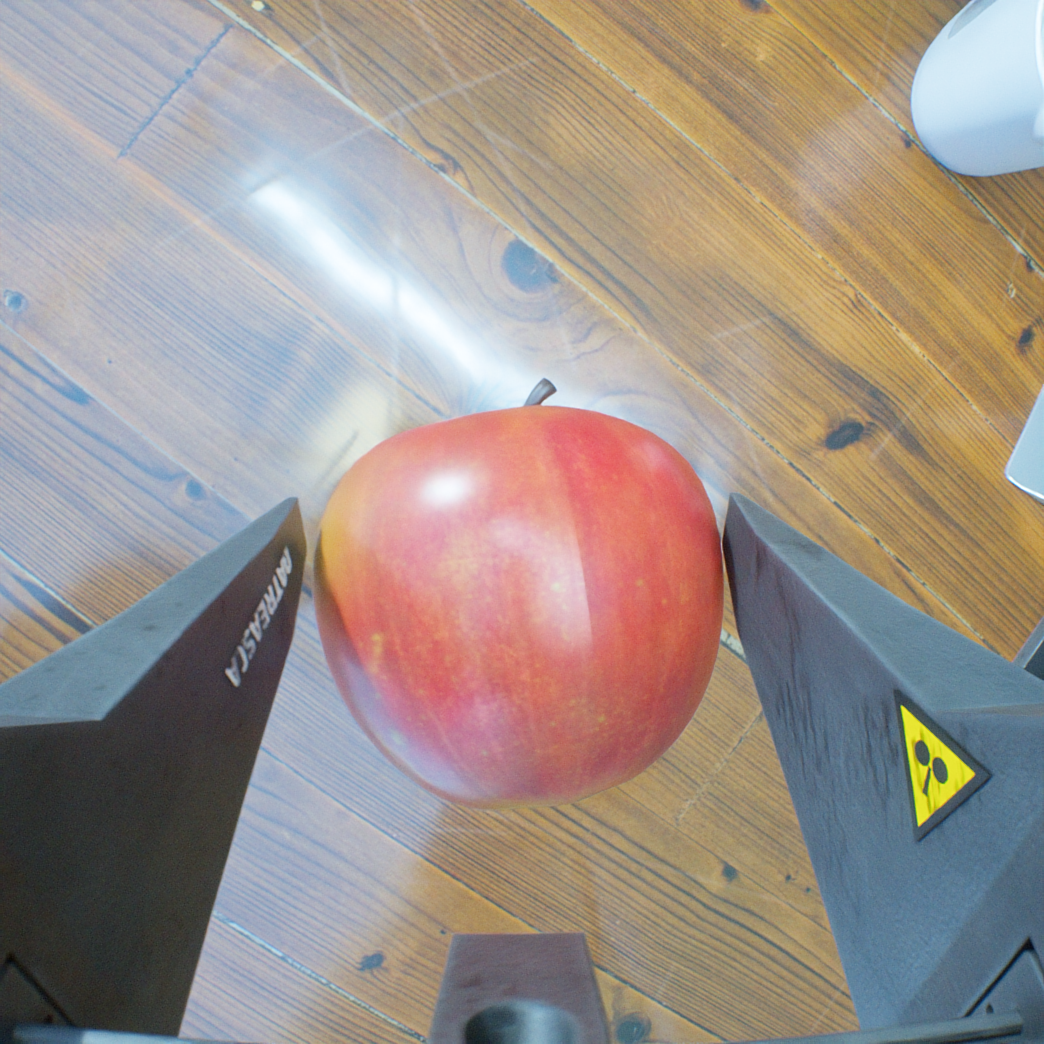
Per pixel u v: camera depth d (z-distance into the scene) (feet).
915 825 0.249
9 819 0.197
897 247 1.133
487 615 0.342
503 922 1.138
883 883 0.271
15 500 1.009
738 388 1.118
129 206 0.998
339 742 1.088
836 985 1.220
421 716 0.360
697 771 1.156
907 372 1.150
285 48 1.006
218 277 1.021
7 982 0.189
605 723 0.355
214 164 1.008
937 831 0.238
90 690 0.253
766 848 1.181
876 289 1.134
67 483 1.016
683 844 1.163
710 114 1.084
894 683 0.259
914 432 1.158
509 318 1.072
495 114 1.048
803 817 0.334
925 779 0.242
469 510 0.348
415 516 0.356
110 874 0.245
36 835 0.208
